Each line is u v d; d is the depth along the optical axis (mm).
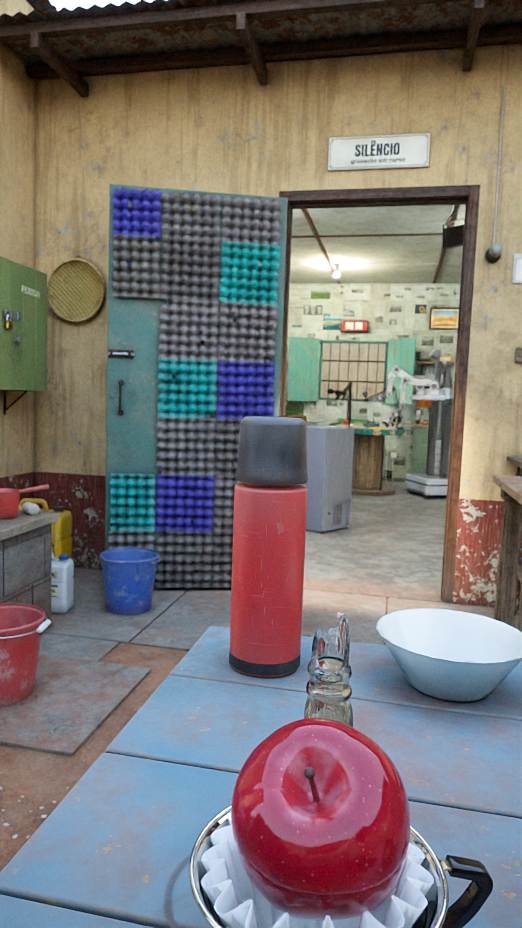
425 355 8392
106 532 3325
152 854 397
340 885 250
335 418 8709
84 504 3738
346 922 321
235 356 3315
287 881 254
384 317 8457
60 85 3546
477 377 3221
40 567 2697
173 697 606
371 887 254
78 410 3694
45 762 1783
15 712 2031
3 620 2261
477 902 296
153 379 3279
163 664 2465
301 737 289
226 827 315
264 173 3354
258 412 3334
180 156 3440
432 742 542
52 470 3762
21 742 1858
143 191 3155
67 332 3666
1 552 2417
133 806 443
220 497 3354
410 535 5048
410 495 7305
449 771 499
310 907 254
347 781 272
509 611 2348
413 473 7568
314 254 6932
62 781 1698
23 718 1995
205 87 3380
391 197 3232
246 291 3268
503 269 3151
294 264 7473
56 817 429
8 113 3350
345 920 322
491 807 456
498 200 3129
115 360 3244
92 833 414
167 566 3350
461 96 3123
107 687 2227
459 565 3320
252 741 533
